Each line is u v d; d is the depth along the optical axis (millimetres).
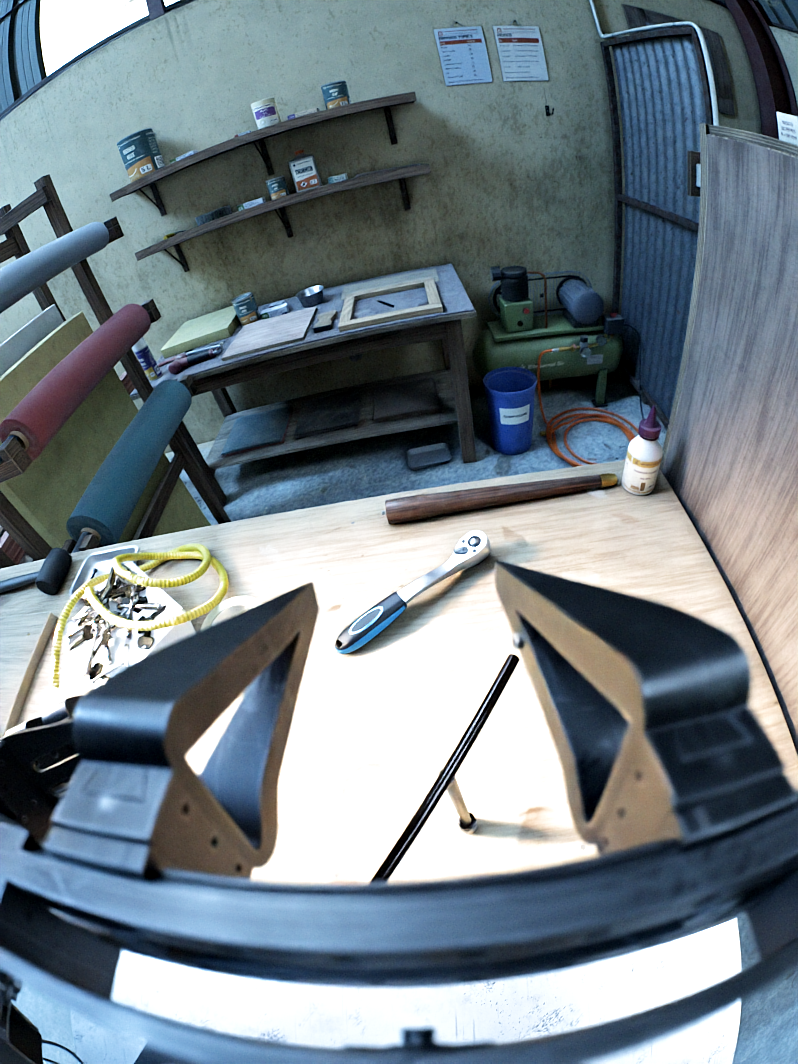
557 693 96
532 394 1883
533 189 1722
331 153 1607
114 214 1689
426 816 235
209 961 53
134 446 1220
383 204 1799
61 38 800
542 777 463
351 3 1034
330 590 704
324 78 1332
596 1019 296
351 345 1688
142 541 892
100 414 1341
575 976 340
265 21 1069
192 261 1941
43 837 145
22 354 1076
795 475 396
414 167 1512
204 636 92
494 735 508
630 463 673
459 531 731
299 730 560
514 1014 325
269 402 2607
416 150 1606
